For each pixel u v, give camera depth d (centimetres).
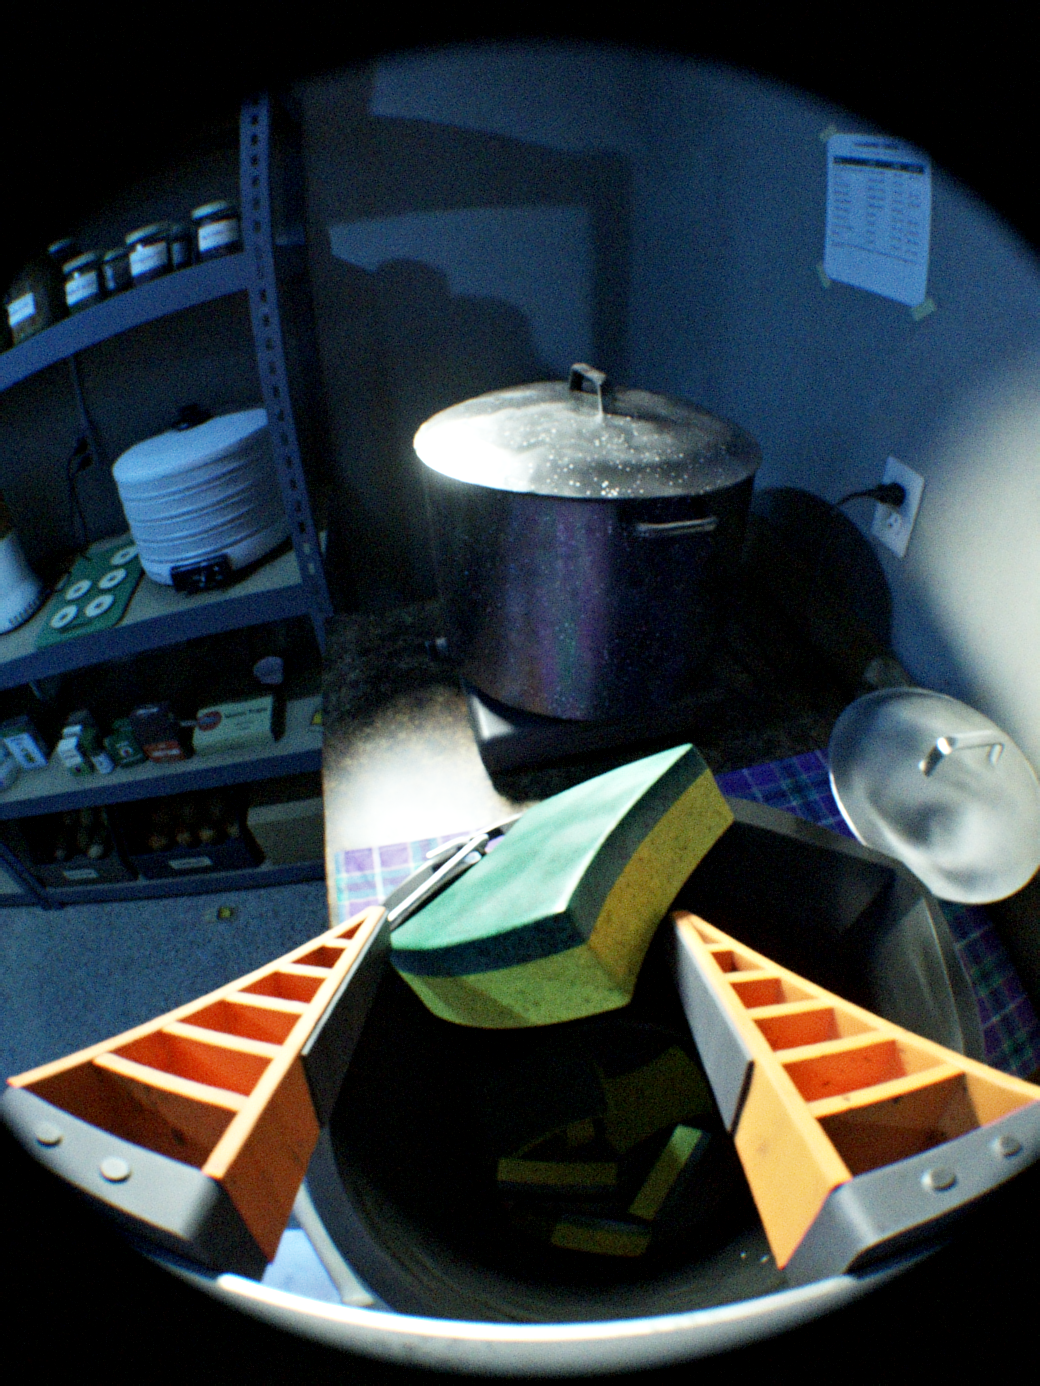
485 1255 24.2
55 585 104.4
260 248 57.7
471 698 69.2
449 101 72.9
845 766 45.5
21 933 130.2
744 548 100.0
